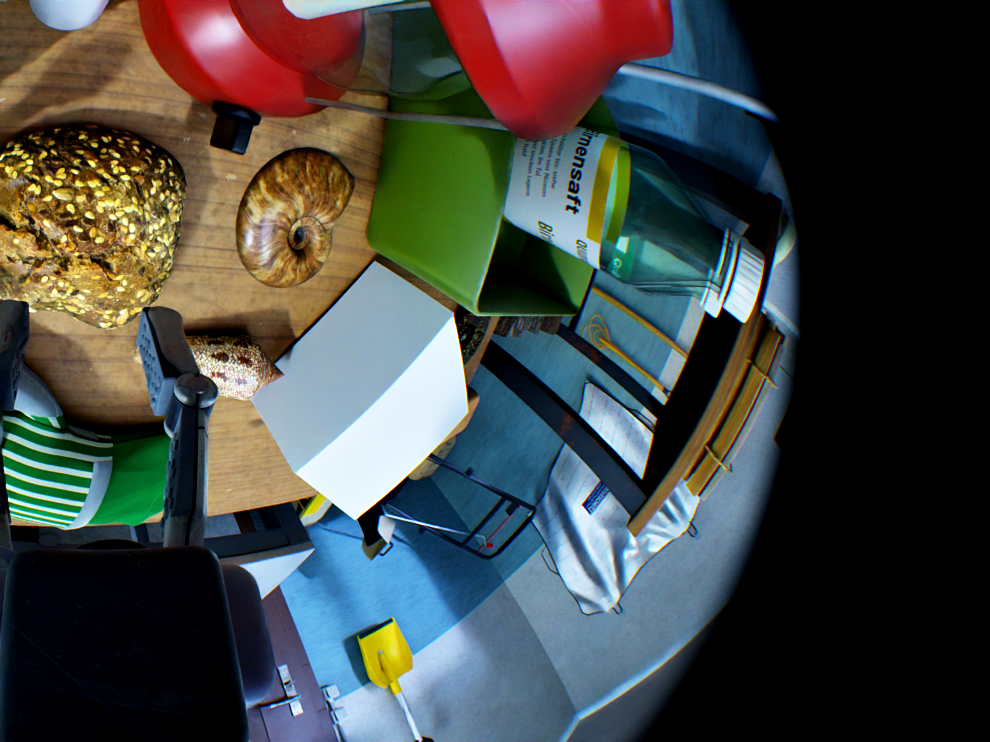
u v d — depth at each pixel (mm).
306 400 233
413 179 186
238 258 241
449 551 1264
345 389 212
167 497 81
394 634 914
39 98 192
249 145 211
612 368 295
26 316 130
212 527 1610
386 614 1061
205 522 72
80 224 181
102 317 222
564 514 693
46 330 251
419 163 178
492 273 241
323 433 207
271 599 1228
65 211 179
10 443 238
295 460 211
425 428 215
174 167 193
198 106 200
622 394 537
